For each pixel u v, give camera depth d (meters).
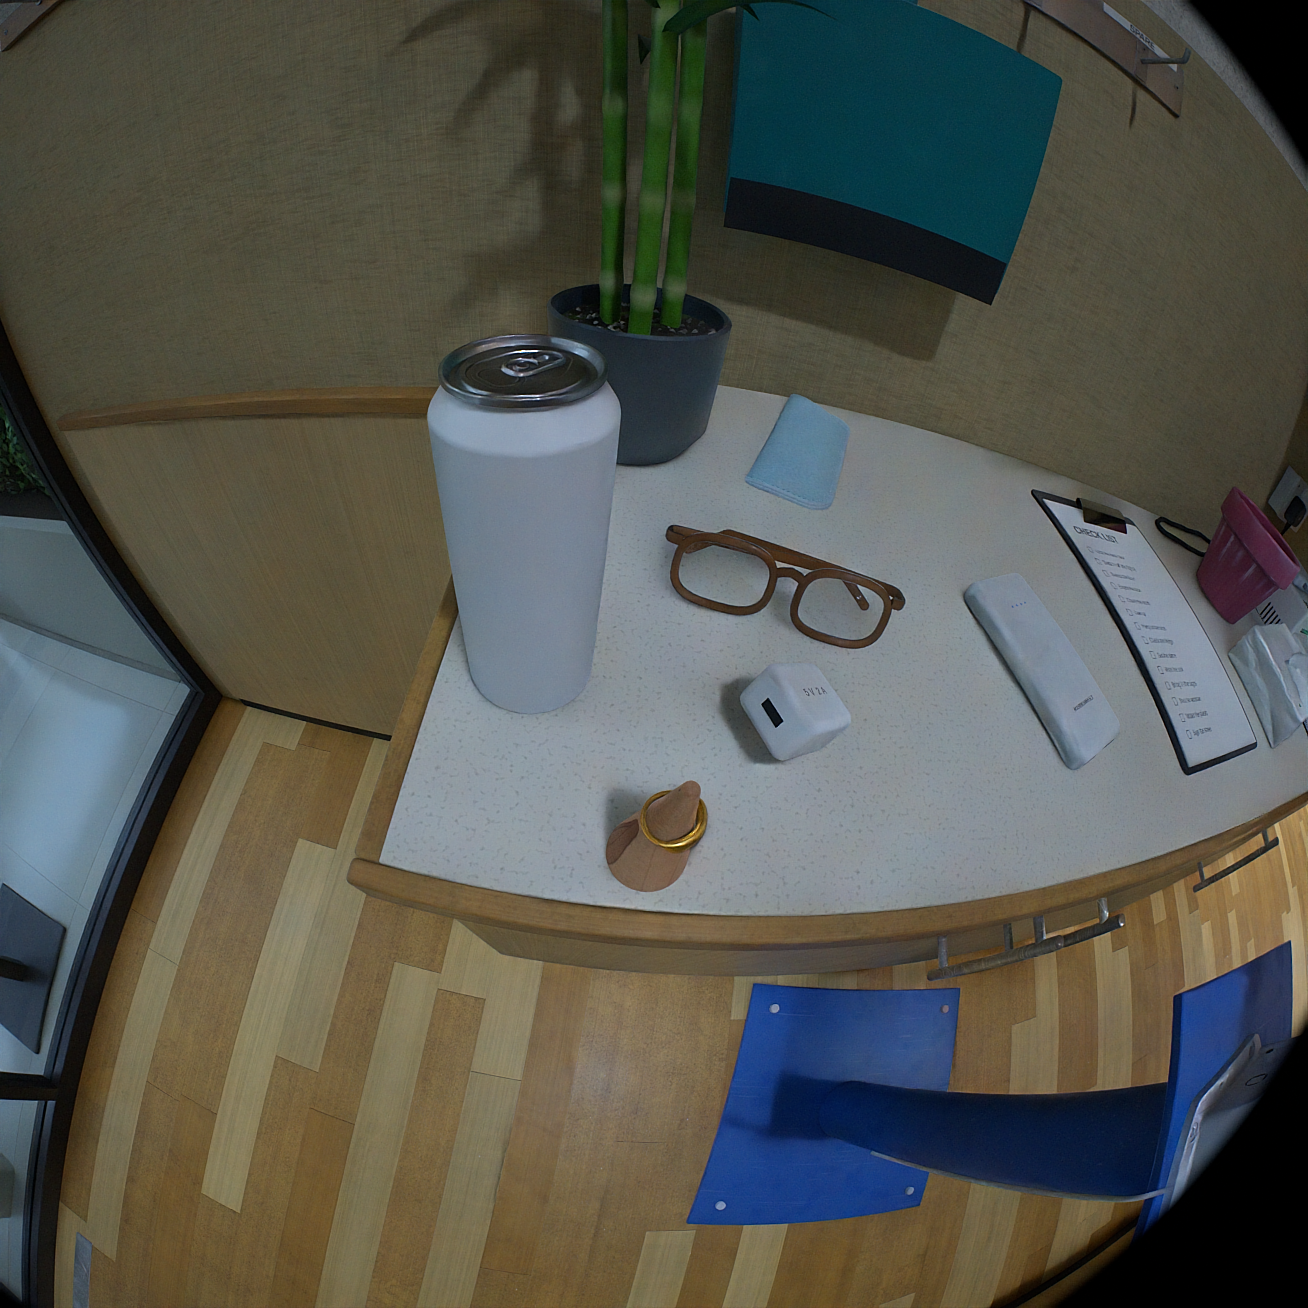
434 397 0.142
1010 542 0.313
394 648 0.856
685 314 0.347
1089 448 0.367
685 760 0.214
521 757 0.216
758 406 0.427
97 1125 0.437
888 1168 0.434
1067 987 0.584
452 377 0.138
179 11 0.194
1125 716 0.199
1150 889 0.366
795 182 0.269
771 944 0.160
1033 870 0.154
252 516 0.676
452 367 0.142
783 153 0.254
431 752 0.218
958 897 0.156
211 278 0.430
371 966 0.832
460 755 0.217
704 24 0.167
